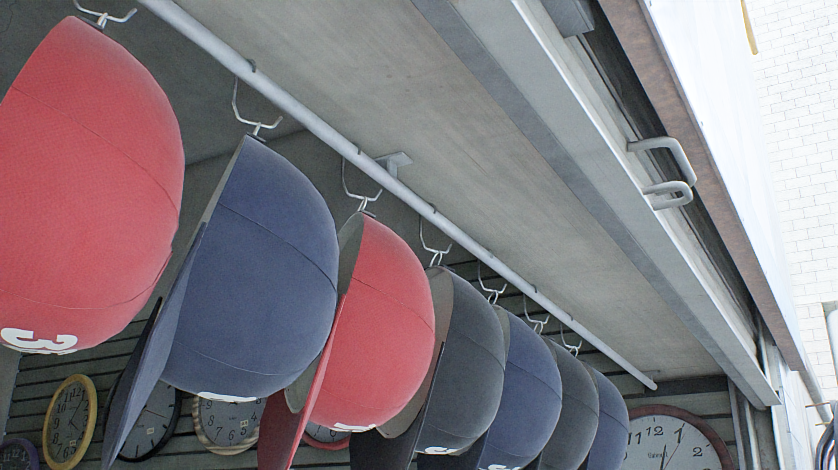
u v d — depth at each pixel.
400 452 0.797
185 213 3.011
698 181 1.024
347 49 0.691
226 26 0.664
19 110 0.402
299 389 0.758
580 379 1.085
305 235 0.562
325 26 0.662
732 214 1.117
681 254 0.873
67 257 0.413
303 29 0.666
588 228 1.046
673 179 1.136
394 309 0.672
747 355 1.275
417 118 0.796
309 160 2.778
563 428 1.049
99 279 0.428
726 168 1.090
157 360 0.511
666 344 1.575
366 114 0.790
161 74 2.534
